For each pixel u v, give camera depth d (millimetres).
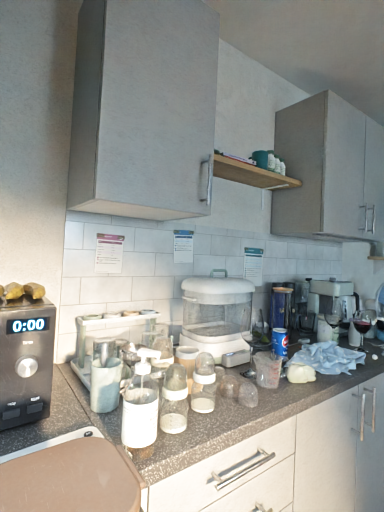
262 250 1642
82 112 927
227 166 1264
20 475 288
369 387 1182
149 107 865
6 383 620
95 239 1090
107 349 779
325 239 1958
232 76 1515
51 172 1009
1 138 924
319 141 1475
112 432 650
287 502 864
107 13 789
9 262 938
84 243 1067
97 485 281
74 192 951
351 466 1096
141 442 562
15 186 947
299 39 1443
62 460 311
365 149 1692
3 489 271
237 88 1537
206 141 994
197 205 972
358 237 1659
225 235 1477
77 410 731
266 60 1610
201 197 982
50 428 654
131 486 282
